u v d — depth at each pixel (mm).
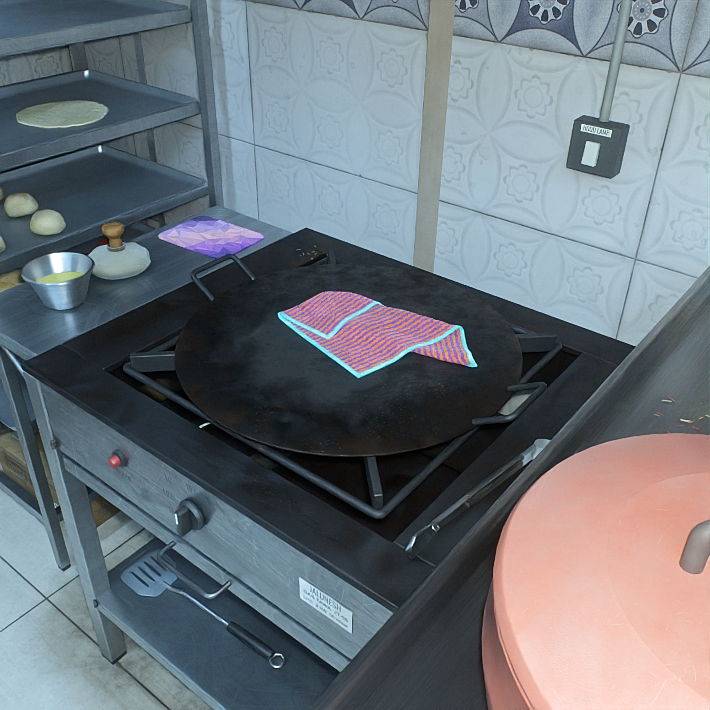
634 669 430
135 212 1649
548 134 1270
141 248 1497
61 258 1395
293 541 918
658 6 1083
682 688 417
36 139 1511
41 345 1263
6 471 2081
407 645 604
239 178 1805
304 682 1362
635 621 452
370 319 1249
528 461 1035
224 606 1496
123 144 2040
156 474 1088
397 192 1524
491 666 501
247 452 1343
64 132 1550
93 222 1643
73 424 1200
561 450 764
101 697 1568
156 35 1772
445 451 1039
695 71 1089
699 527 467
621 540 505
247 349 1198
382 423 1049
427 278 1404
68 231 1603
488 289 1486
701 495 541
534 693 435
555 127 1257
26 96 1763
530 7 1198
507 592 488
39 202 1729
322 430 1035
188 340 1217
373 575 875
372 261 1537
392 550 907
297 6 1482
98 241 2000
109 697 1568
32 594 1780
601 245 1296
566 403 1153
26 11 1623
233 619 1471
